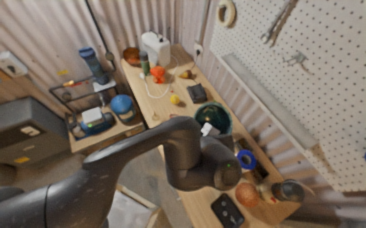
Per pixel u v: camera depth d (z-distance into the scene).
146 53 1.075
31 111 1.150
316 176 0.725
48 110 1.382
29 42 0.966
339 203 0.664
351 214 0.637
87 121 1.314
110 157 0.267
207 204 0.808
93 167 0.256
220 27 0.868
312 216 0.803
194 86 1.169
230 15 0.729
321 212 0.766
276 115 0.668
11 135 1.148
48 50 1.041
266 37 0.617
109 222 0.817
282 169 0.906
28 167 1.554
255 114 0.922
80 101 1.512
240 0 0.690
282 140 0.814
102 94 1.564
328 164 0.614
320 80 0.530
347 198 0.623
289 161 0.828
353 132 0.502
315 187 0.740
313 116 0.596
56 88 1.203
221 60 0.820
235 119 1.076
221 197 0.824
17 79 1.095
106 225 0.792
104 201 0.254
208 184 0.323
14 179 1.623
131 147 0.285
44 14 0.893
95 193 0.247
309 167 0.724
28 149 1.350
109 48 1.229
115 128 1.537
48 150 1.489
